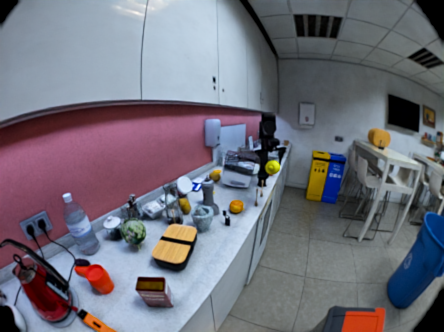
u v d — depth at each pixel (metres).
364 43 0.982
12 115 0.112
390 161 0.956
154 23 0.380
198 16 0.550
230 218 0.758
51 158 0.392
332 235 1.536
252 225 0.697
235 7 0.838
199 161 1.323
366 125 1.908
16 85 0.099
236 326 0.739
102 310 0.244
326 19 0.905
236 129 1.875
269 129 0.687
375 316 0.220
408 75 0.928
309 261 1.256
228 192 1.030
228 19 0.785
